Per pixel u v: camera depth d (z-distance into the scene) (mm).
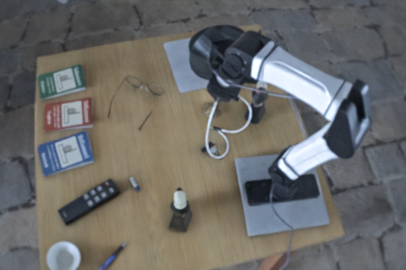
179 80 1268
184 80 1268
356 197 1881
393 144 2047
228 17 2517
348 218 1823
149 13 2526
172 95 1238
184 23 2483
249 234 1000
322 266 1701
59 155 1105
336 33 2486
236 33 926
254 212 1031
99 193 1043
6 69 2270
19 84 2206
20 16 2530
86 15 2516
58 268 938
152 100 1227
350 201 1870
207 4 2583
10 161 1947
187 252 985
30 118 2084
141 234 1007
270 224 1014
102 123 1180
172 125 1181
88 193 1042
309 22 2526
